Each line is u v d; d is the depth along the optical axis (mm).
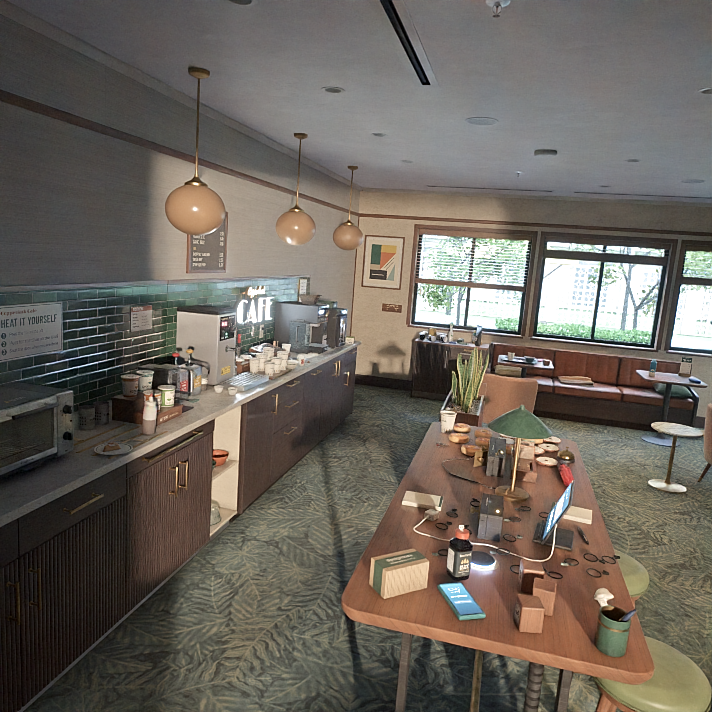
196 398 3558
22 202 2645
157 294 3718
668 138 3944
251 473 4000
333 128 4401
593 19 2175
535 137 4207
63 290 2934
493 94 3224
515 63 2707
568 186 6532
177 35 2664
